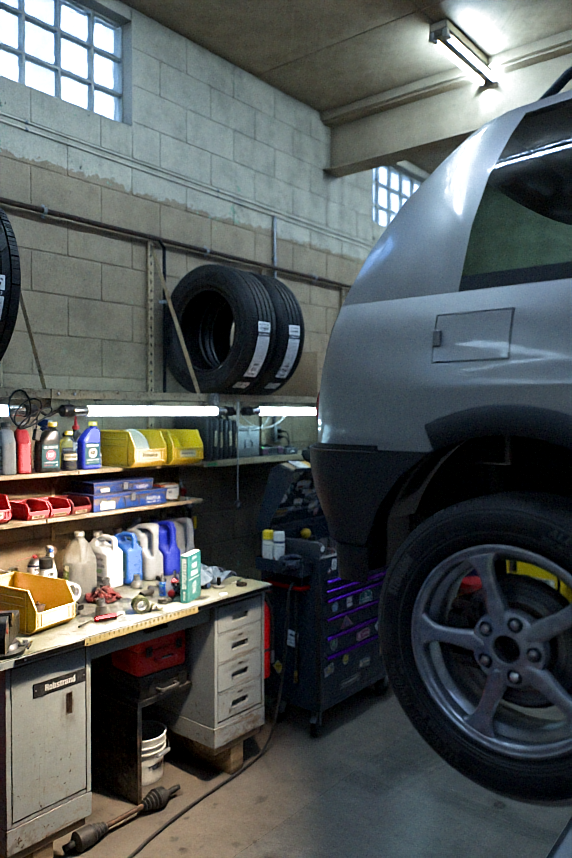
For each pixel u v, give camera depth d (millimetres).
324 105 5072
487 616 1490
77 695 2818
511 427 1418
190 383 3878
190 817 3187
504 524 1441
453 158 1738
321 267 5244
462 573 1567
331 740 3937
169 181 4081
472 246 7032
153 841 3009
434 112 4747
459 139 4619
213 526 4418
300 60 4422
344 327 1744
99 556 3558
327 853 2930
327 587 3938
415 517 1957
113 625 2939
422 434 1564
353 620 4150
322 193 5235
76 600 3293
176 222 4129
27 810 2656
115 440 3531
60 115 3520
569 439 1343
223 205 4429
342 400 1713
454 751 1523
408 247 1699
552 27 4036
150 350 3969
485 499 1486
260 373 3783
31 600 2795
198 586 3393
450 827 3116
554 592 1472
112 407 3256
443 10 3867
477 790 3421
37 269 3439
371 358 1667
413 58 4394
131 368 3895
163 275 3952
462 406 1500
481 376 1475
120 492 3513
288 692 4038
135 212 3895
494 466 1737
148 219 3967
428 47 4261
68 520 3604
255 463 4715
